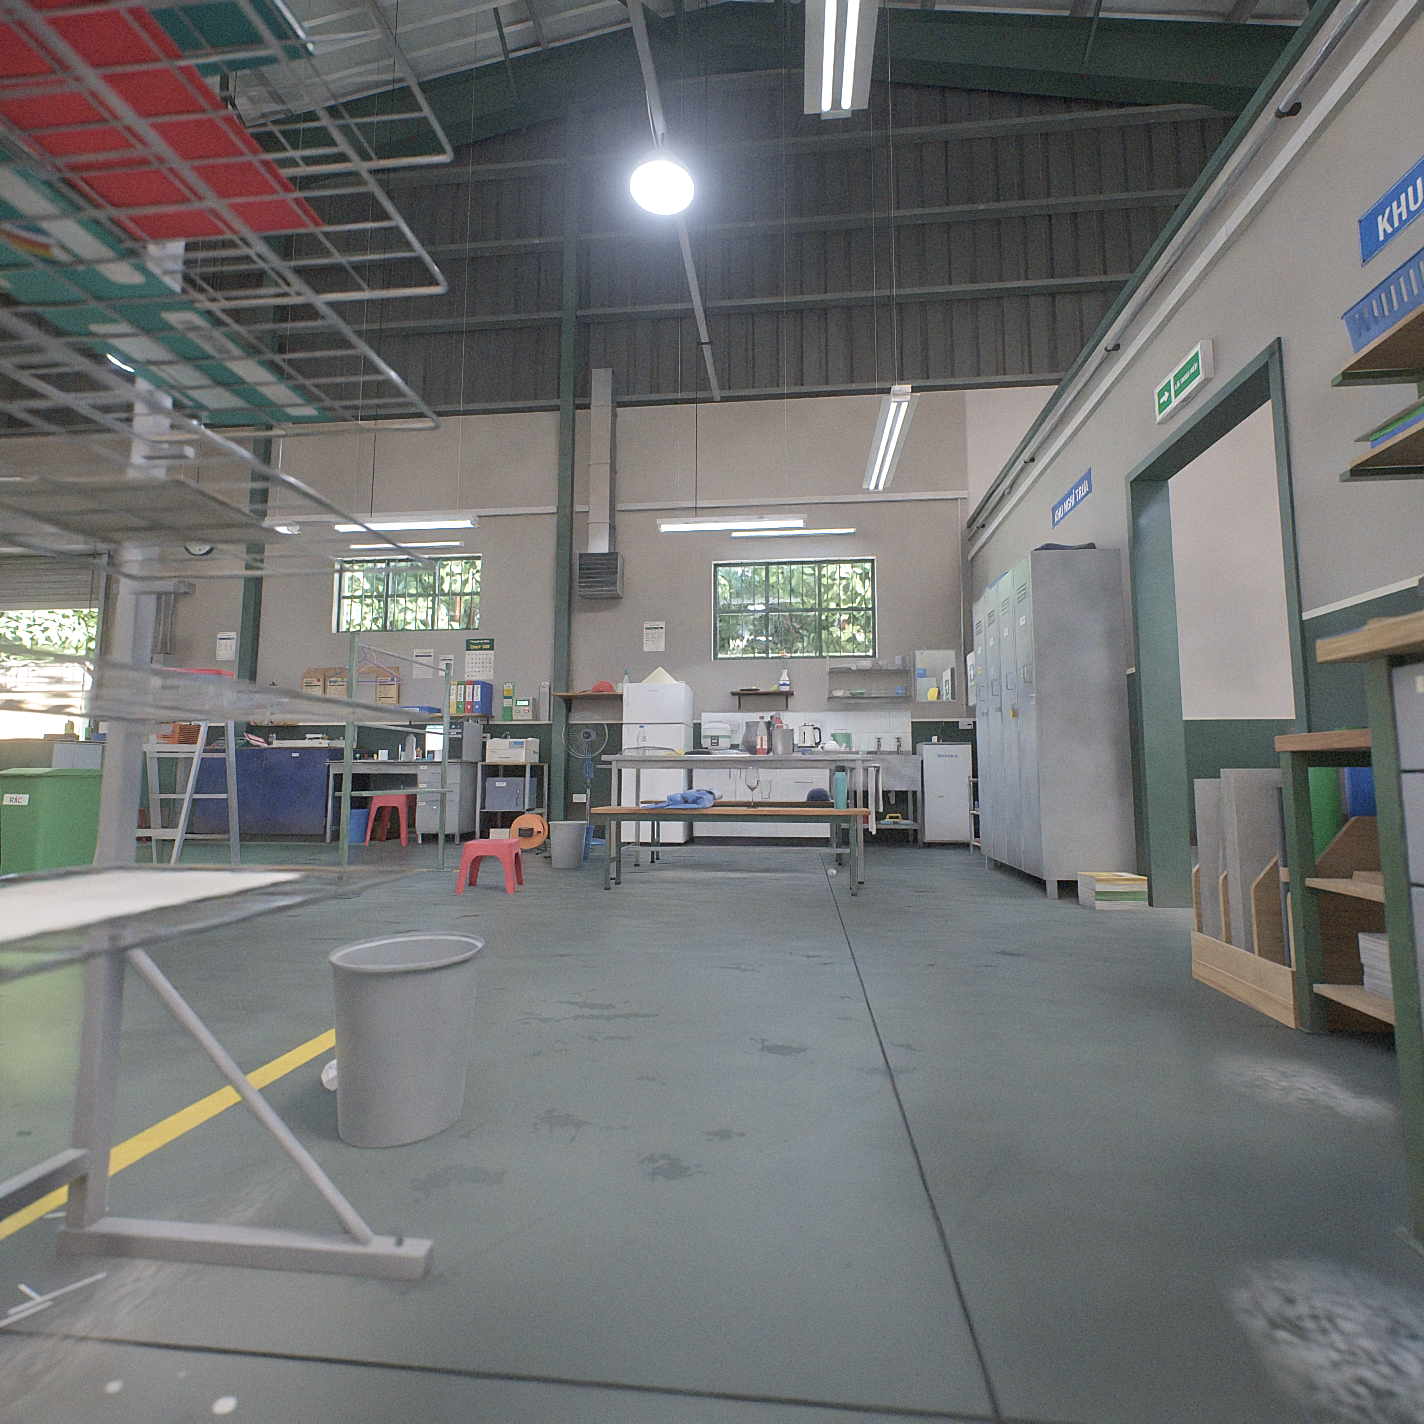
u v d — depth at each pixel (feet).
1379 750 3.178
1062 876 11.447
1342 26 6.746
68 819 14.142
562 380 23.460
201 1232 2.933
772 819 12.074
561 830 15.277
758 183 24.140
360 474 24.232
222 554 24.468
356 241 25.492
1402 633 2.902
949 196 23.412
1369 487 6.718
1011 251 23.021
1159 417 10.302
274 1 2.555
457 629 23.628
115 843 3.097
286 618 23.996
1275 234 7.995
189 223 2.770
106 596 24.563
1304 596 7.585
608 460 22.610
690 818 12.266
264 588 24.185
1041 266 22.873
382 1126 3.780
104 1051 3.035
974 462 22.152
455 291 25.012
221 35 2.672
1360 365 5.815
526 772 20.867
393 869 2.886
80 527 2.550
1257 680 20.705
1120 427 11.815
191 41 2.694
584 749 22.526
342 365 25.181
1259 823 6.447
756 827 19.994
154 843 13.987
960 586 21.770
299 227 2.790
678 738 20.124
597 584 22.243
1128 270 22.676
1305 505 7.560
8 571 25.049
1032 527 16.207
